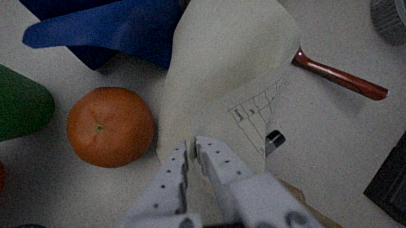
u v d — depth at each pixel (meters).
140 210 0.067
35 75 0.164
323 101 0.183
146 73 0.172
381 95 0.151
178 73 0.136
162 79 0.172
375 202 0.178
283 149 0.177
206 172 0.106
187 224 0.054
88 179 0.161
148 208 0.068
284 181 0.172
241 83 0.134
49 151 0.160
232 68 0.125
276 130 0.167
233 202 0.062
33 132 0.151
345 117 0.184
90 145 0.114
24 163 0.158
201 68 0.127
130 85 0.170
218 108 0.120
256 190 0.058
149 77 0.171
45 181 0.158
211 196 0.168
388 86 0.190
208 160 0.097
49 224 0.156
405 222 0.166
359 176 0.181
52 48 0.166
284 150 0.177
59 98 0.164
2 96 0.105
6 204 0.154
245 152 0.146
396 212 0.162
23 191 0.156
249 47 0.123
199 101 0.137
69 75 0.166
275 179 0.062
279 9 0.111
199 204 0.167
